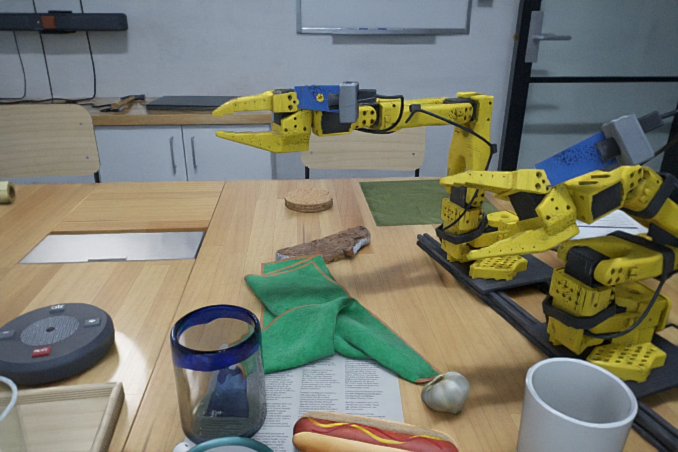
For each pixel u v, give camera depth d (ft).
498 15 7.862
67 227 3.122
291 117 1.793
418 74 8.116
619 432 1.261
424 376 1.857
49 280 2.523
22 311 2.268
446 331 2.147
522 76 7.264
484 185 1.444
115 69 7.739
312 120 1.867
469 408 1.737
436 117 1.942
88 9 7.394
